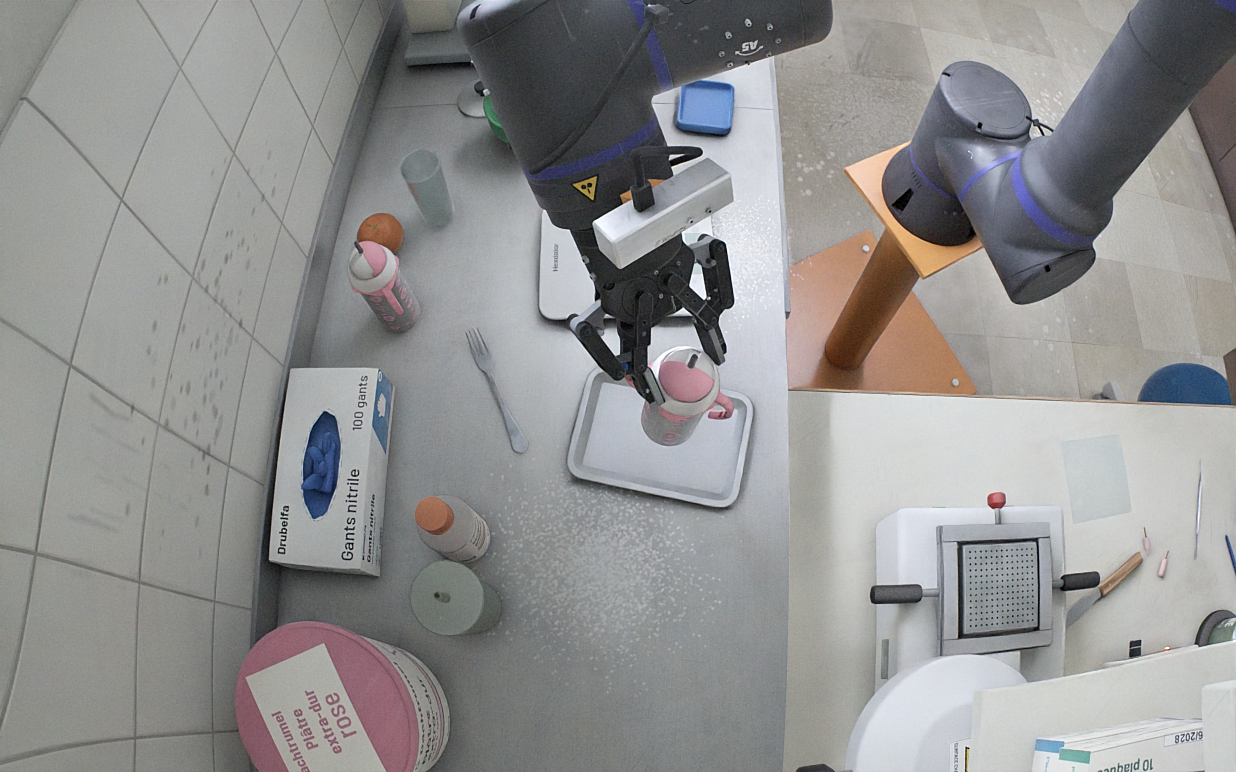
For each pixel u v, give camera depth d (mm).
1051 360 1913
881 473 991
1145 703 435
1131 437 1006
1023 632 786
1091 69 2329
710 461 891
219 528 705
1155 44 569
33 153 380
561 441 901
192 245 633
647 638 825
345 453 824
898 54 2279
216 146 651
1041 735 434
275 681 621
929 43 2307
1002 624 776
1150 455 996
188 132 591
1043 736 433
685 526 868
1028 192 869
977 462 995
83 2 402
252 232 759
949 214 1150
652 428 720
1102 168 753
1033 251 920
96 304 481
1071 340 1934
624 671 812
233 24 627
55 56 386
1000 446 1003
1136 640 859
